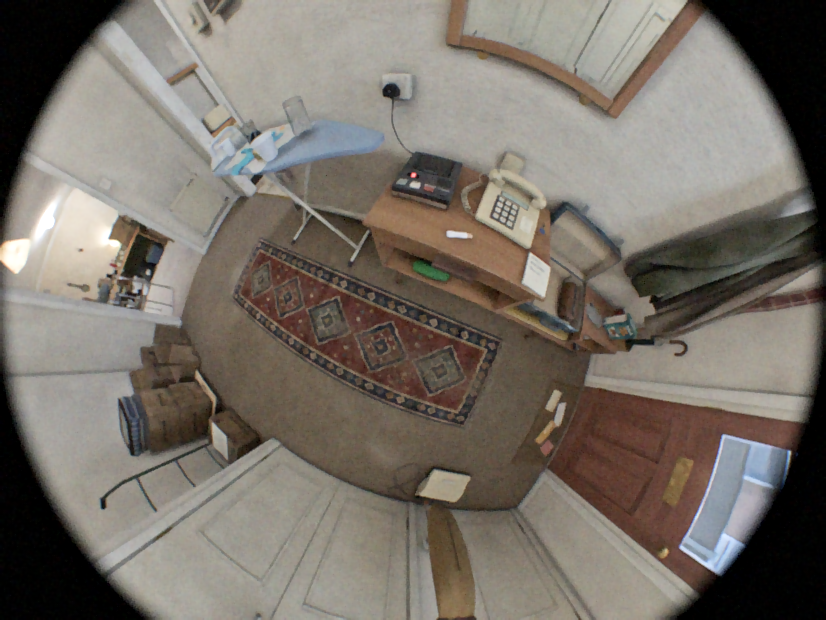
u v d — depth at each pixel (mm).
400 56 189
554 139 270
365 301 1135
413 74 243
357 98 350
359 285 1156
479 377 1043
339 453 907
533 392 1014
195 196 791
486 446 931
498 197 448
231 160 400
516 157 396
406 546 382
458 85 248
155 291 1112
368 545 345
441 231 471
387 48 166
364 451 922
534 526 447
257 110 349
